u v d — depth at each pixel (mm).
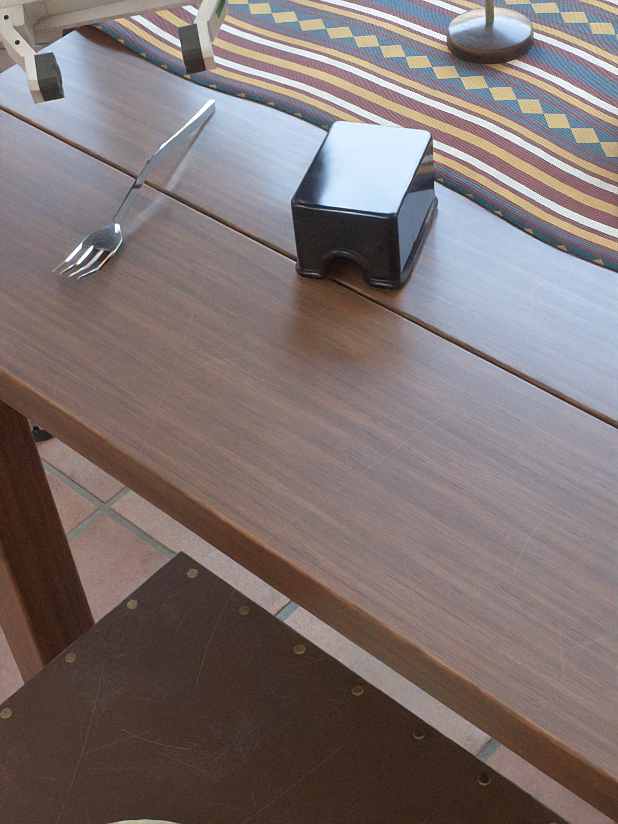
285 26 1026
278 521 698
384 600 659
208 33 685
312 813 911
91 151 937
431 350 774
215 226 868
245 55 1002
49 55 687
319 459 725
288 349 785
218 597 1040
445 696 646
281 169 904
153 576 1060
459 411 740
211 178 904
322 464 722
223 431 745
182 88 981
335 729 953
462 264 823
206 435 744
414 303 803
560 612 645
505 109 928
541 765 620
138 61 1012
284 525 696
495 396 745
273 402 757
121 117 962
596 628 637
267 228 862
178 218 877
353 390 758
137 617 1034
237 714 968
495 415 736
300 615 1587
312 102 952
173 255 852
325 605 678
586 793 606
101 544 1685
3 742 969
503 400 743
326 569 674
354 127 837
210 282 831
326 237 799
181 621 1028
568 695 614
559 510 687
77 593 1209
